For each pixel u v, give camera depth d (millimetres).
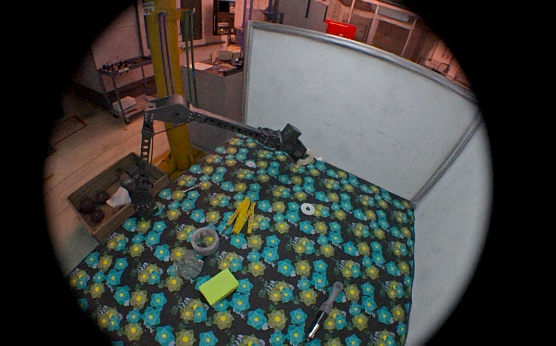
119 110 2672
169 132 1770
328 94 1003
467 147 712
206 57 4219
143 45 2727
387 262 807
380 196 1110
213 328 568
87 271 602
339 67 886
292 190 1059
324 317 602
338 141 1146
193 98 2022
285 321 612
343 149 1158
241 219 862
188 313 589
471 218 550
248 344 546
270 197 1007
